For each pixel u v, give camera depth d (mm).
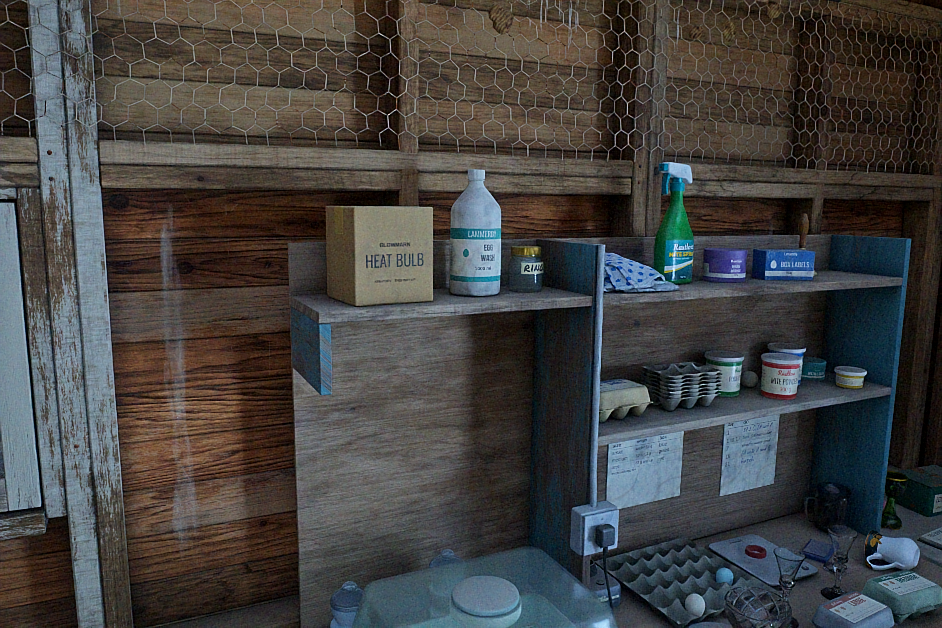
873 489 1905
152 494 1389
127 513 1373
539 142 1538
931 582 1558
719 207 1925
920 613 1523
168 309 1355
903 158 2233
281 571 1528
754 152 1950
